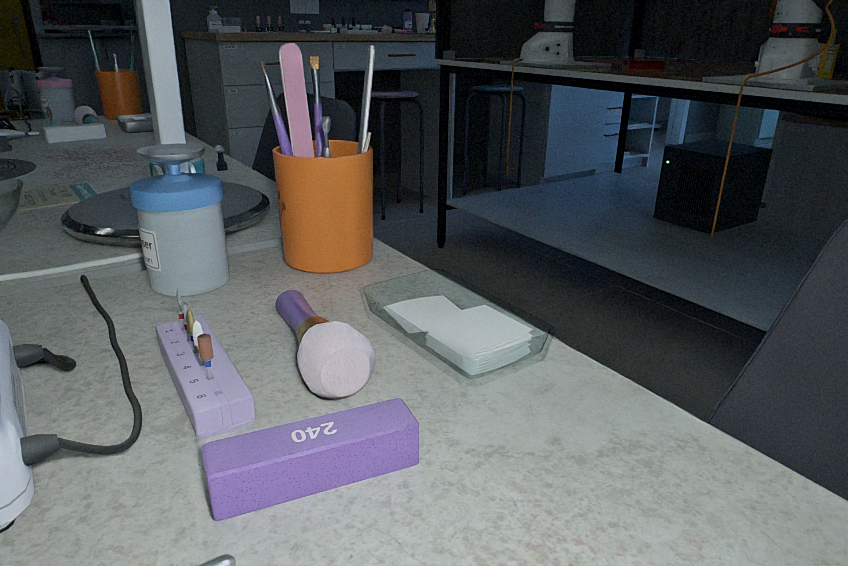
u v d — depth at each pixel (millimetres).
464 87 4130
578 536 253
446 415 331
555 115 3875
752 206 2580
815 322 555
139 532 251
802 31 1512
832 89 1495
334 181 485
